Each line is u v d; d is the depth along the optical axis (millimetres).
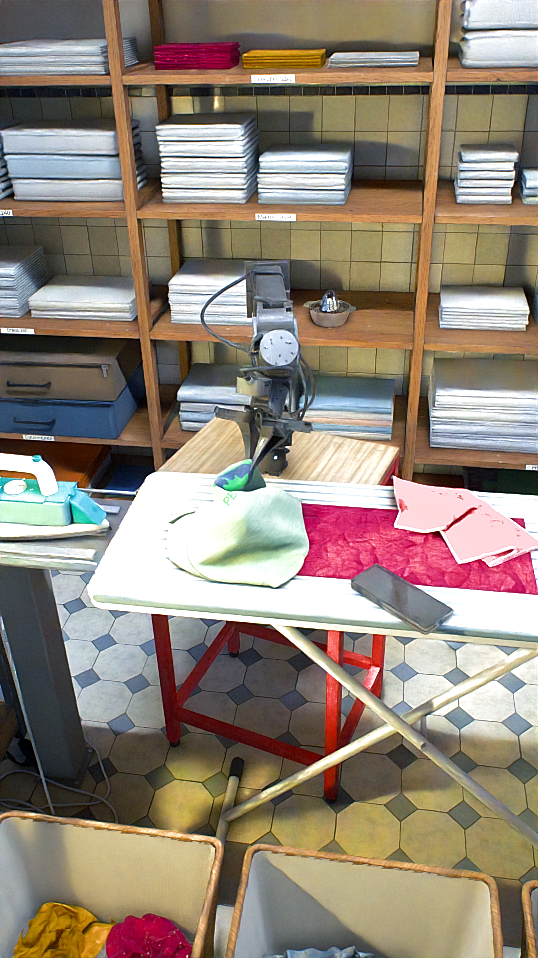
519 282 2627
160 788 2010
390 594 1244
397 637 2447
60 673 1885
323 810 1945
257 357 1629
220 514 1281
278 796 1982
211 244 2725
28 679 1855
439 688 2268
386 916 1542
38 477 1407
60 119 2590
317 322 2451
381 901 1527
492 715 2181
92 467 2954
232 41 2396
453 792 1979
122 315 2527
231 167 2246
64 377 2583
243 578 1288
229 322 2478
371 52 2209
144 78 2077
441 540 1381
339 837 1883
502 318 2373
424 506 1422
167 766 2065
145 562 1352
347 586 1286
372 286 2712
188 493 1531
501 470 2749
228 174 2257
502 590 1267
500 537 1350
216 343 2914
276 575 1301
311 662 2366
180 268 2571
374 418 2591
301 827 1908
